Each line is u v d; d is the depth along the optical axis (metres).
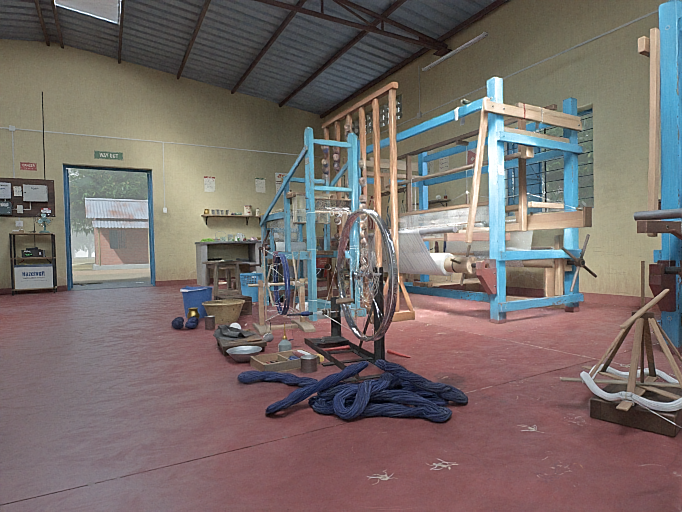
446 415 1.420
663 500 0.947
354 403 1.457
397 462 1.161
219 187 8.275
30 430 1.410
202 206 8.124
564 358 2.191
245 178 8.522
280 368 2.059
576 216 3.289
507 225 3.824
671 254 2.203
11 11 5.895
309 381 1.812
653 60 2.131
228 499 1.000
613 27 4.006
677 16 2.140
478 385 1.797
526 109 3.285
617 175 4.033
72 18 6.175
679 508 0.916
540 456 1.172
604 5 4.069
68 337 3.033
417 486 1.039
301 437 1.331
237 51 6.807
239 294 4.202
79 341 2.885
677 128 2.158
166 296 5.863
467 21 5.467
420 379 1.558
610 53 4.042
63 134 7.006
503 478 1.065
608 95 4.076
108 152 7.329
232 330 2.695
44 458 1.212
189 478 1.097
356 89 7.869
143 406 1.626
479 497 0.986
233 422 1.459
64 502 0.992
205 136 8.129
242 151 8.483
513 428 1.360
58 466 1.165
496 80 3.168
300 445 1.276
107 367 2.202
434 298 4.974
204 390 1.807
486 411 1.508
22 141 6.734
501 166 3.203
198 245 7.819
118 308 4.643
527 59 4.850
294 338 2.857
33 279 6.620
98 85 7.240
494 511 0.931
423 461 1.163
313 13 4.954
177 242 7.915
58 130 6.971
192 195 8.032
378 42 6.218
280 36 6.284
